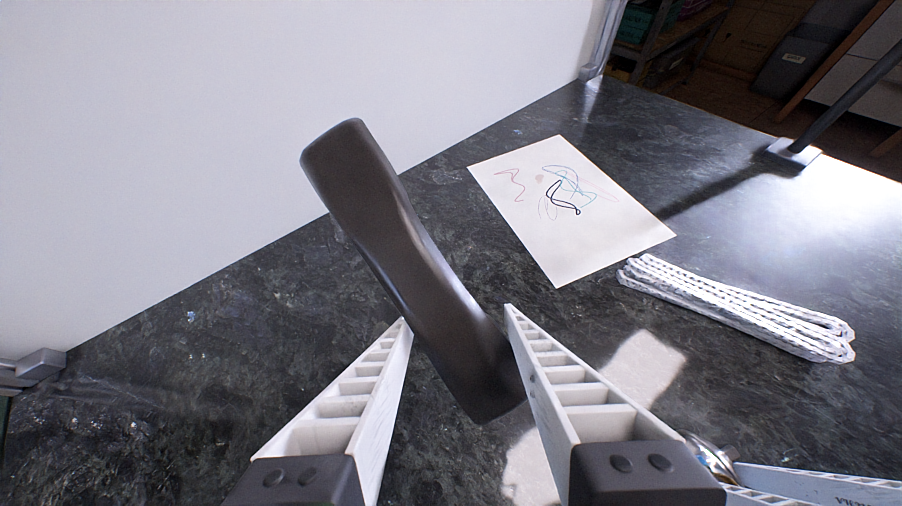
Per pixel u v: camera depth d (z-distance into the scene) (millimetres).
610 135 574
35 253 326
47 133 277
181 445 333
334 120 426
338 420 90
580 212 471
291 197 463
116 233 358
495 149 581
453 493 287
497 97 589
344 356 373
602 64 685
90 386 381
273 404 349
